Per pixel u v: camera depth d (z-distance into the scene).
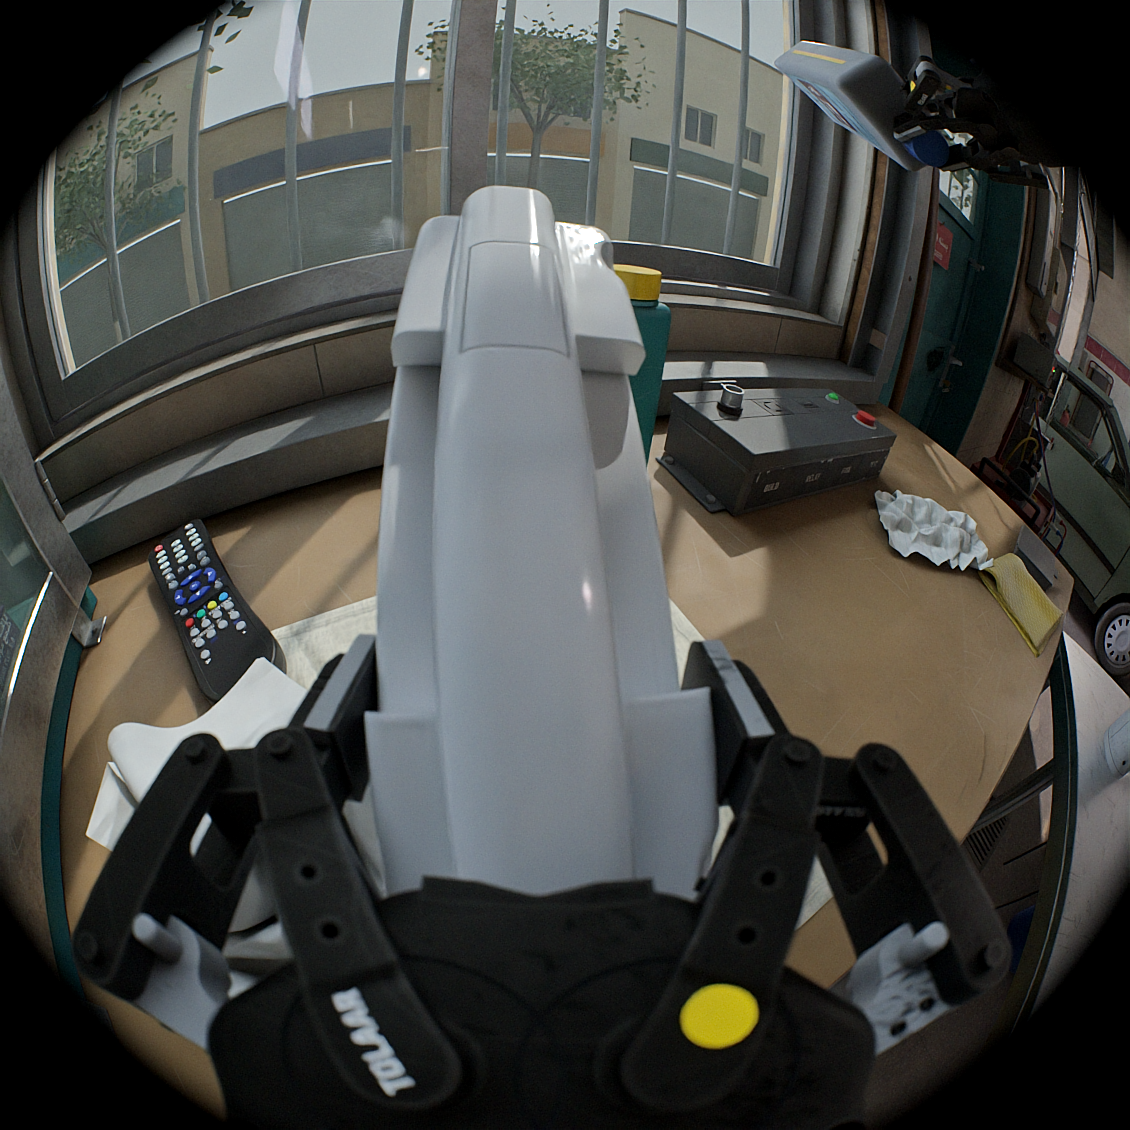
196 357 0.327
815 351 0.599
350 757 0.078
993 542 0.368
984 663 0.244
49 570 0.167
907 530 0.355
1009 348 0.882
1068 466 1.362
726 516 0.354
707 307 0.483
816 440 0.341
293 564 0.293
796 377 0.505
